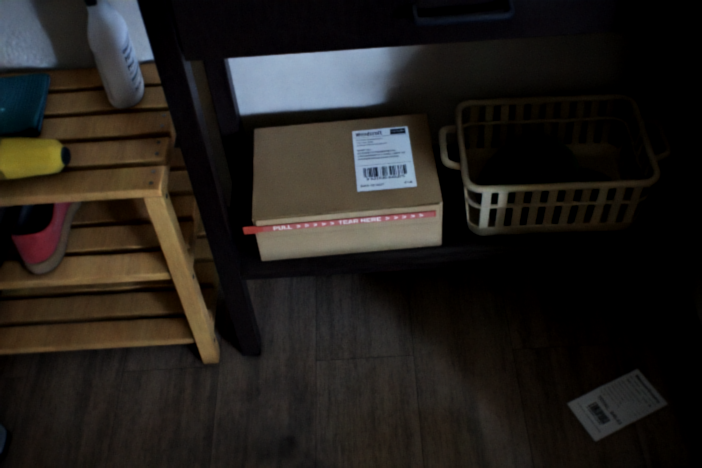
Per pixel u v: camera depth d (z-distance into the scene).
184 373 1.504
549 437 1.374
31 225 1.369
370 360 1.496
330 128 1.403
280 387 1.471
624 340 1.488
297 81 1.424
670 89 1.456
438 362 1.483
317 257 1.352
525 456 1.354
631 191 1.362
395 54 1.386
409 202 1.277
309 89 1.437
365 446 1.385
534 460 1.349
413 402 1.434
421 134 1.377
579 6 0.972
